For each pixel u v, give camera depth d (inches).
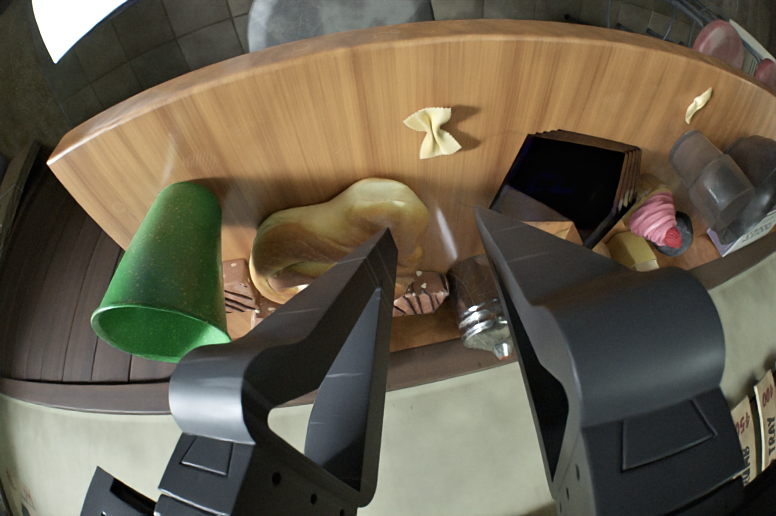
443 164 9.02
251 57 6.21
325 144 7.74
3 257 21.82
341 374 3.24
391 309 3.83
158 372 15.54
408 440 13.45
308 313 2.62
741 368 12.53
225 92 5.99
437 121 7.37
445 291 13.51
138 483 11.77
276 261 8.78
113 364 15.73
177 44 30.12
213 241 7.22
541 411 2.39
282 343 2.15
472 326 12.30
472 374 14.97
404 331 15.78
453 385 14.75
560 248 2.28
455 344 15.14
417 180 9.38
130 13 24.10
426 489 12.16
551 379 2.51
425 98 7.17
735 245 14.96
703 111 8.19
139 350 6.53
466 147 8.63
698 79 6.99
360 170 8.67
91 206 7.19
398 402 14.47
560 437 2.22
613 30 6.86
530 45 6.26
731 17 28.10
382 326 3.52
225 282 10.10
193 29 29.33
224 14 29.15
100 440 12.88
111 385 14.27
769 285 15.09
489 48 6.27
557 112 7.99
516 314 2.94
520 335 2.81
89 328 17.19
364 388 3.06
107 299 4.89
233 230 9.54
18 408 12.63
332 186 8.95
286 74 6.03
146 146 6.40
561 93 7.46
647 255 13.58
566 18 35.22
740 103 7.70
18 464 9.13
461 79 6.87
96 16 6.42
